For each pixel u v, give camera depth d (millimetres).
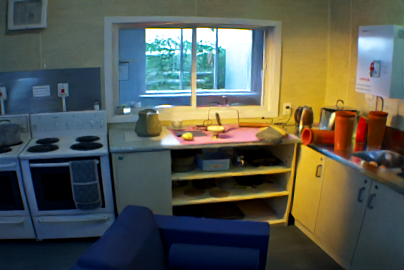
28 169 2342
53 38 2673
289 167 2899
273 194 2895
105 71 2852
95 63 2828
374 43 2385
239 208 3249
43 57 2700
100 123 2857
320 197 2557
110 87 2904
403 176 1998
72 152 2378
